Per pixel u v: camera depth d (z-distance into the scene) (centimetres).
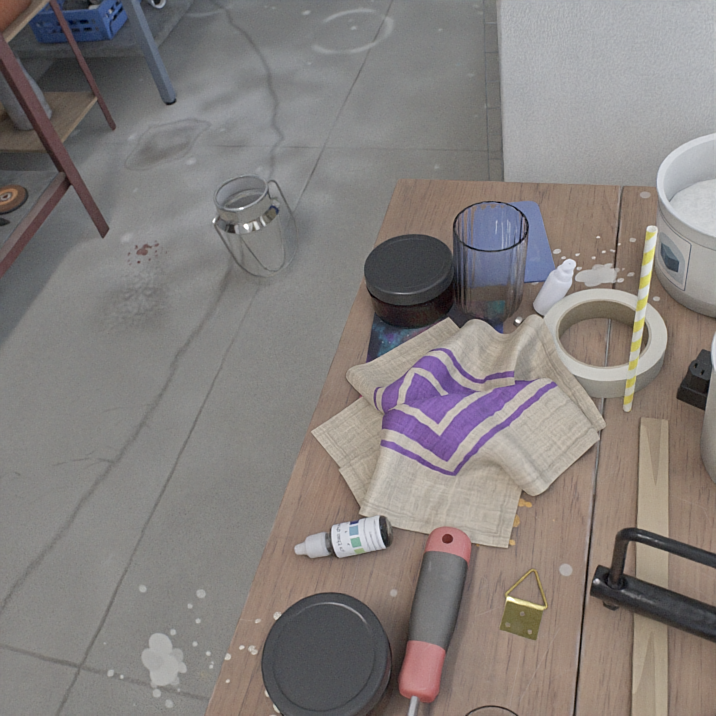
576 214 81.0
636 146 81.2
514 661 53.4
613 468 61.6
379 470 60.8
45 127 192.4
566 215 81.2
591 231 79.0
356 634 51.4
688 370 62.1
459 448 60.4
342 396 70.9
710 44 71.1
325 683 49.8
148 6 265.2
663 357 66.0
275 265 189.4
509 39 75.9
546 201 83.1
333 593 53.5
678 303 71.1
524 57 76.9
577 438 62.2
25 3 215.8
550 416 63.2
